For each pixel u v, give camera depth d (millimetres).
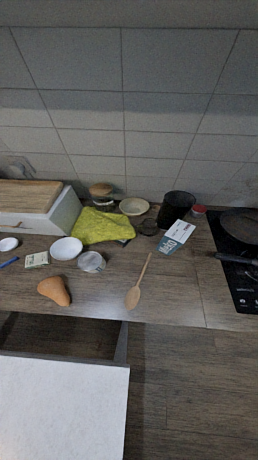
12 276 460
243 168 478
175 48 254
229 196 616
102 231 526
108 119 369
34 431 298
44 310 400
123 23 209
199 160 463
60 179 596
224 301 420
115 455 281
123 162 492
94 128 393
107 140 422
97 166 517
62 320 1059
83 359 401
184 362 921
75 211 591
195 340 993
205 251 528
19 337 993
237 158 445
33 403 322
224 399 823
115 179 572
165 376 880
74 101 338
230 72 276
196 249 533
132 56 266
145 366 907
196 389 847
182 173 517
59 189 485
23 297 421
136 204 669
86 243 540
